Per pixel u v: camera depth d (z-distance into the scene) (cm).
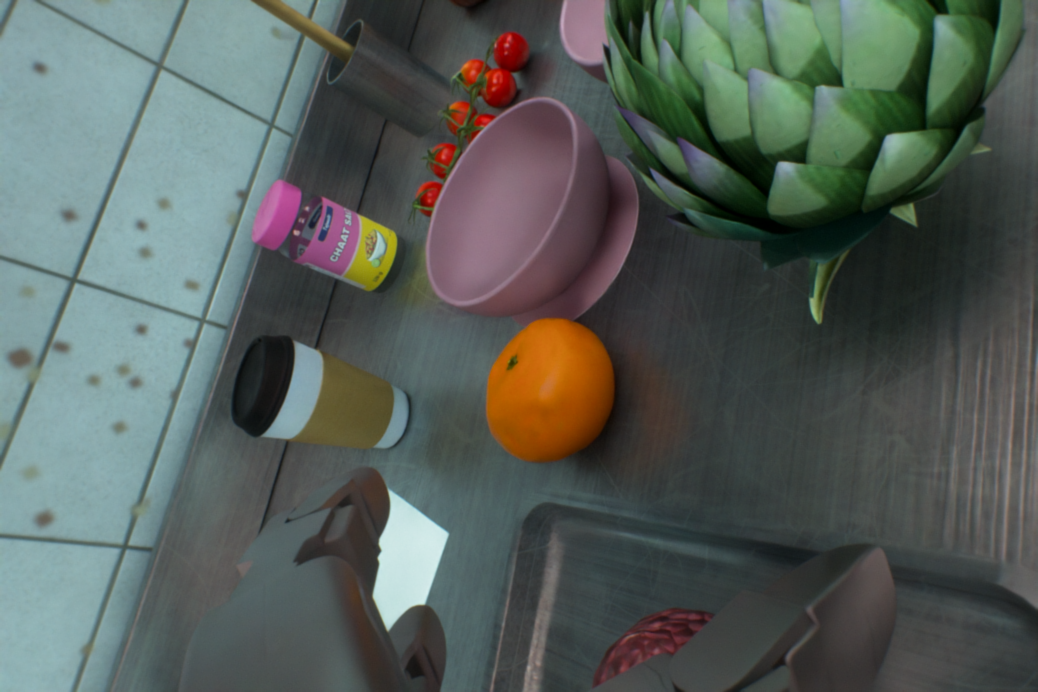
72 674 49.2
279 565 14.1
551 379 27.5
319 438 39.9
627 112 16.6
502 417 28.5
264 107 59.6
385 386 43.0
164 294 53.8
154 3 53.6
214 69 56.7
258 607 11.7
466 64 48.8
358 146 63.6
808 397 23.3
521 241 38.7
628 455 28.7
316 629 10.6
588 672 26.2
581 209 29.6
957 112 14.8
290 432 38.6
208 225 56.2
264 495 57.1
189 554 52.9
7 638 46.6
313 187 60.5
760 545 21.1
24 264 47.6
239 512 55.6
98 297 50.7
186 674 10.4
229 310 57.3
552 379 27.4
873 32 13.2
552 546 29.4
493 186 39.4
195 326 55.4
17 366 47.2
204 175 56.0
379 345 50.8
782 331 24.9
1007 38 14.5
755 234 18.0
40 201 48.3
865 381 22.0
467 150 37.7
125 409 51.8
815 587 11.6
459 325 42.8
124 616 51.5
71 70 49.7
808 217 16.7
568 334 28.9
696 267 29.2
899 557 17.4
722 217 18.9
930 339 20.8
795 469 22.8
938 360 20.4
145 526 52.6
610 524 27.2
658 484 27.0
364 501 20.0
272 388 36.6
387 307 51.8
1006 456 18.3
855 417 21.8
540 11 48.3
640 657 18.8
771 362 24.9
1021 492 17.8
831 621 11.2
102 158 51.0
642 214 32.9
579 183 29.3
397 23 66.7
